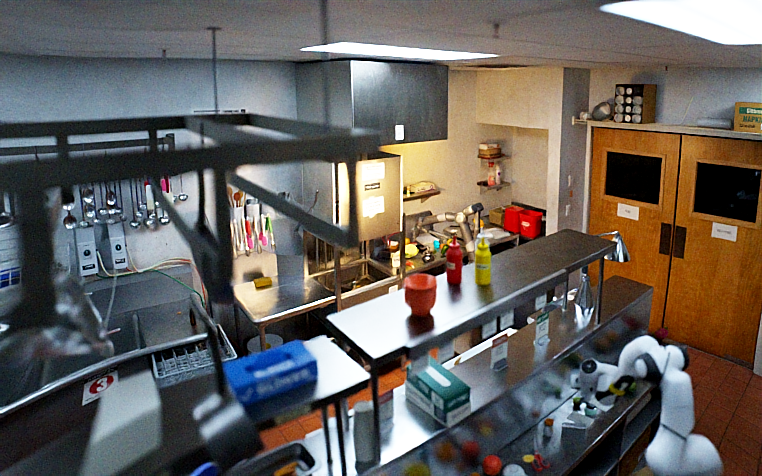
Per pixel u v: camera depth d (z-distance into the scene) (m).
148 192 2.864
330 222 1.017
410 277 1.626
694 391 3.463
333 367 1.270
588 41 1.968
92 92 2.829
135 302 3.051
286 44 2.200
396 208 3.693
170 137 2.984
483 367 2.036
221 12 1.219
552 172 4.620
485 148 5.389
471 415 1.730
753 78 3.591
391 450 1.509
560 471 1.750
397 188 3.680
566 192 4.685
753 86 3.597
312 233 3.651
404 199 4.427
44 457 0.972
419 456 1.556
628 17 1.261
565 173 4.639
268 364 1.165
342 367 1.271
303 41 2.047
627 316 2.631
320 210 3.507
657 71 4.244
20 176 0.581
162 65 3.140
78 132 1.282
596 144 4.812
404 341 1.415
